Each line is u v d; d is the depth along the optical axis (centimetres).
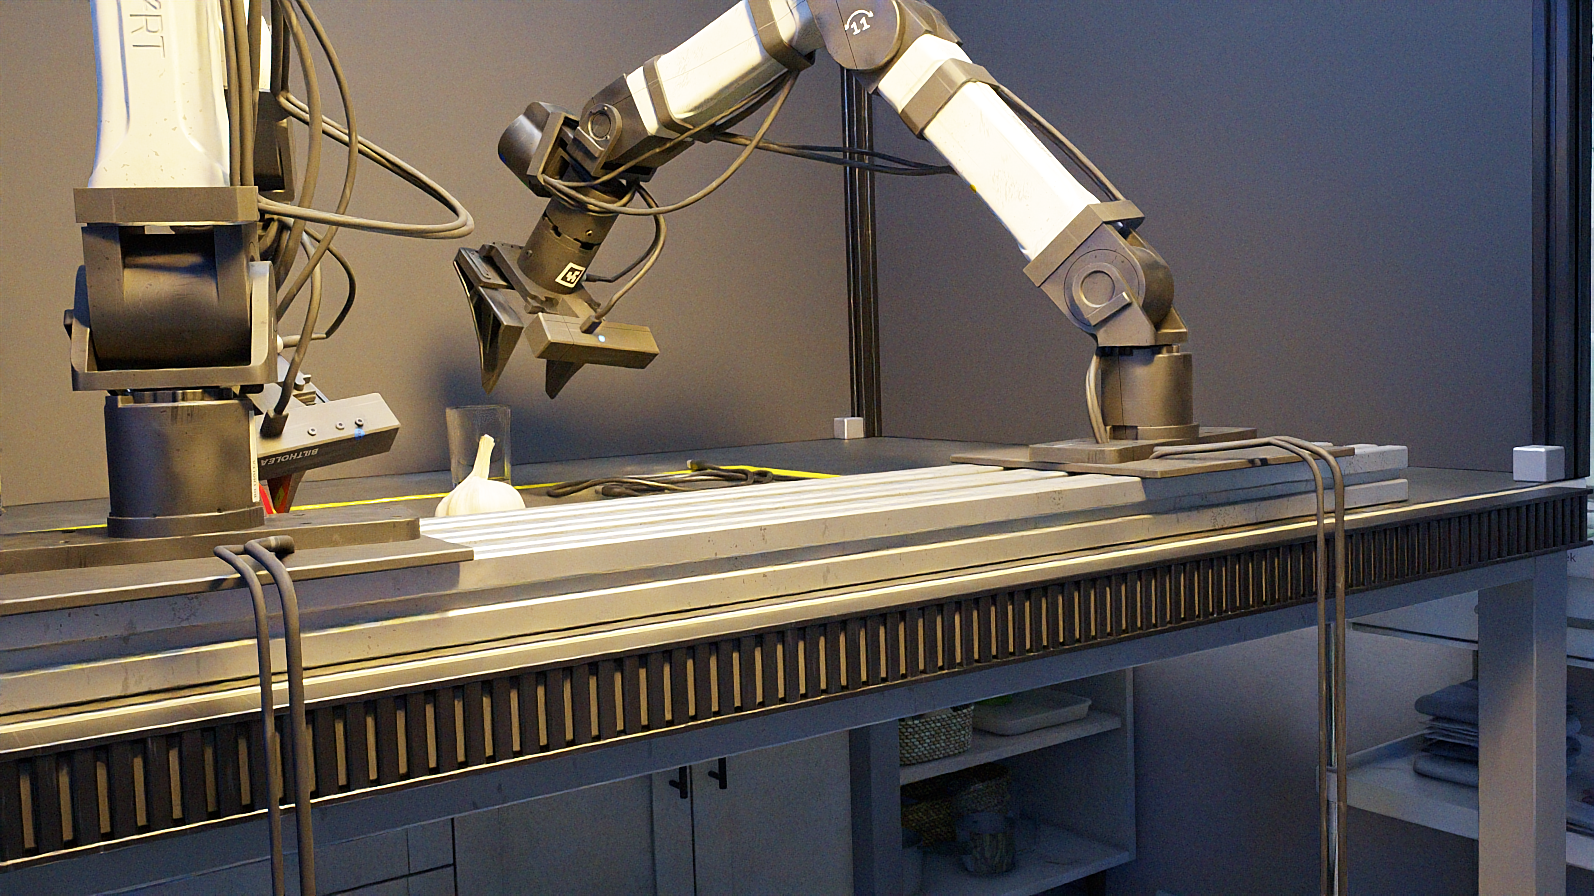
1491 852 120.9
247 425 66.2
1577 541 111.9
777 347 188.3
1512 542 106.8
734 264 184.1
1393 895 220.5
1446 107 125.9
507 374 167.5
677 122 117.8
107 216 63.5
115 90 63.5
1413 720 215.8
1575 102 115.7
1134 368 99.4
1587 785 177.0
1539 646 117.0
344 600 62.7
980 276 176.6
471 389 165.1
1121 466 91.6
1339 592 90.7
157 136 64.0
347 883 174.4
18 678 55.7
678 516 79.1
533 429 169.5
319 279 82.0
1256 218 142.9
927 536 81.8
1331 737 178.9
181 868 59.2
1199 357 149.9
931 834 262.2
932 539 82.0
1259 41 141.2
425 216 161.3
